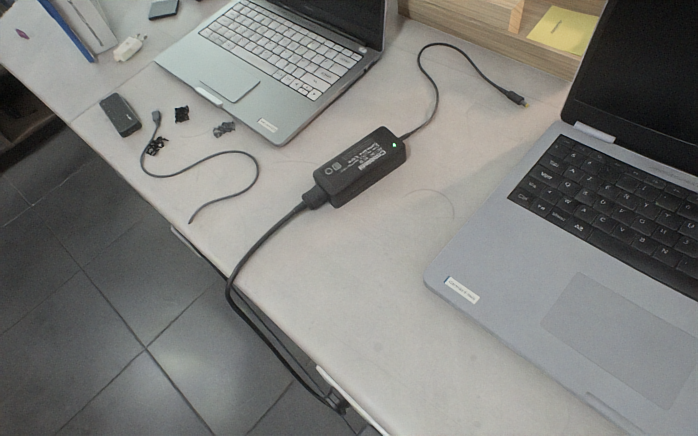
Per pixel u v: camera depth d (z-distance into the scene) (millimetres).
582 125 522
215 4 821
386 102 622
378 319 463
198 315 1506
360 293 481
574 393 389
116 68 769
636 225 452
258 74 680
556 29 618
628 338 400
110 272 1658
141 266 1649
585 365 394
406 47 674
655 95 457
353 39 683
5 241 1822
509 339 415
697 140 456
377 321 462
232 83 676
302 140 612
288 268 512
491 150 550
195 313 1512
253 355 1402
